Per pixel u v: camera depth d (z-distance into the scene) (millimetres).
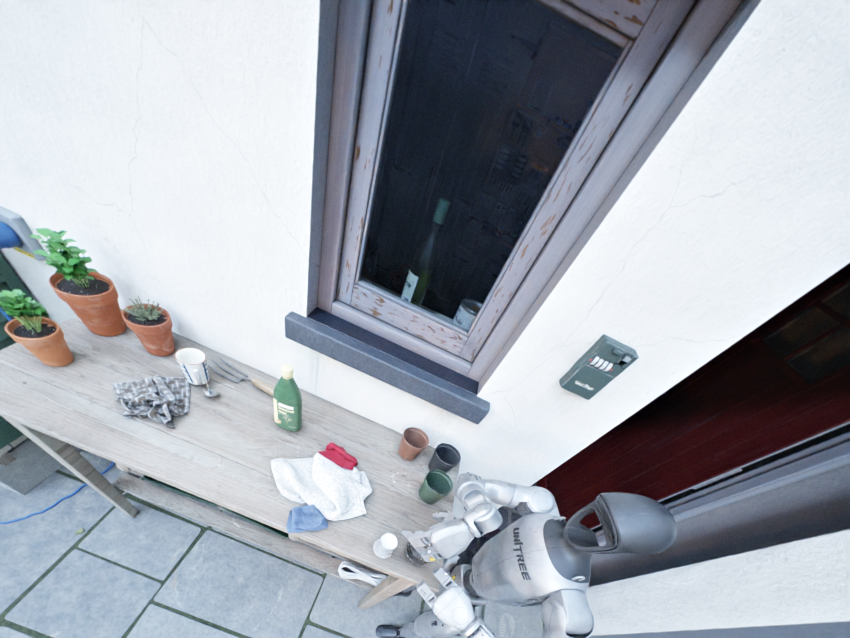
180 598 1322
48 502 1375
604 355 640
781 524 1053
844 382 984
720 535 1210
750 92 382
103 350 892
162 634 1237
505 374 781
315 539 765
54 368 813
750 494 1154
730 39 368
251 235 698
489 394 843
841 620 792
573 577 577
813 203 433
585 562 587
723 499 1209
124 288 939
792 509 1042
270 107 524
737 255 495
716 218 469
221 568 1434
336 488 798
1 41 561
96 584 1264
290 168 581
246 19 456
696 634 1106
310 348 854
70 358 829
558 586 580
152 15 480
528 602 696
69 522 1357
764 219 457
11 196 804
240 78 506
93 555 1318
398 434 1063
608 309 605
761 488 1120
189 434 823
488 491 723
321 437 953
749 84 379
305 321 813
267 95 514
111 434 760
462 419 939
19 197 799
